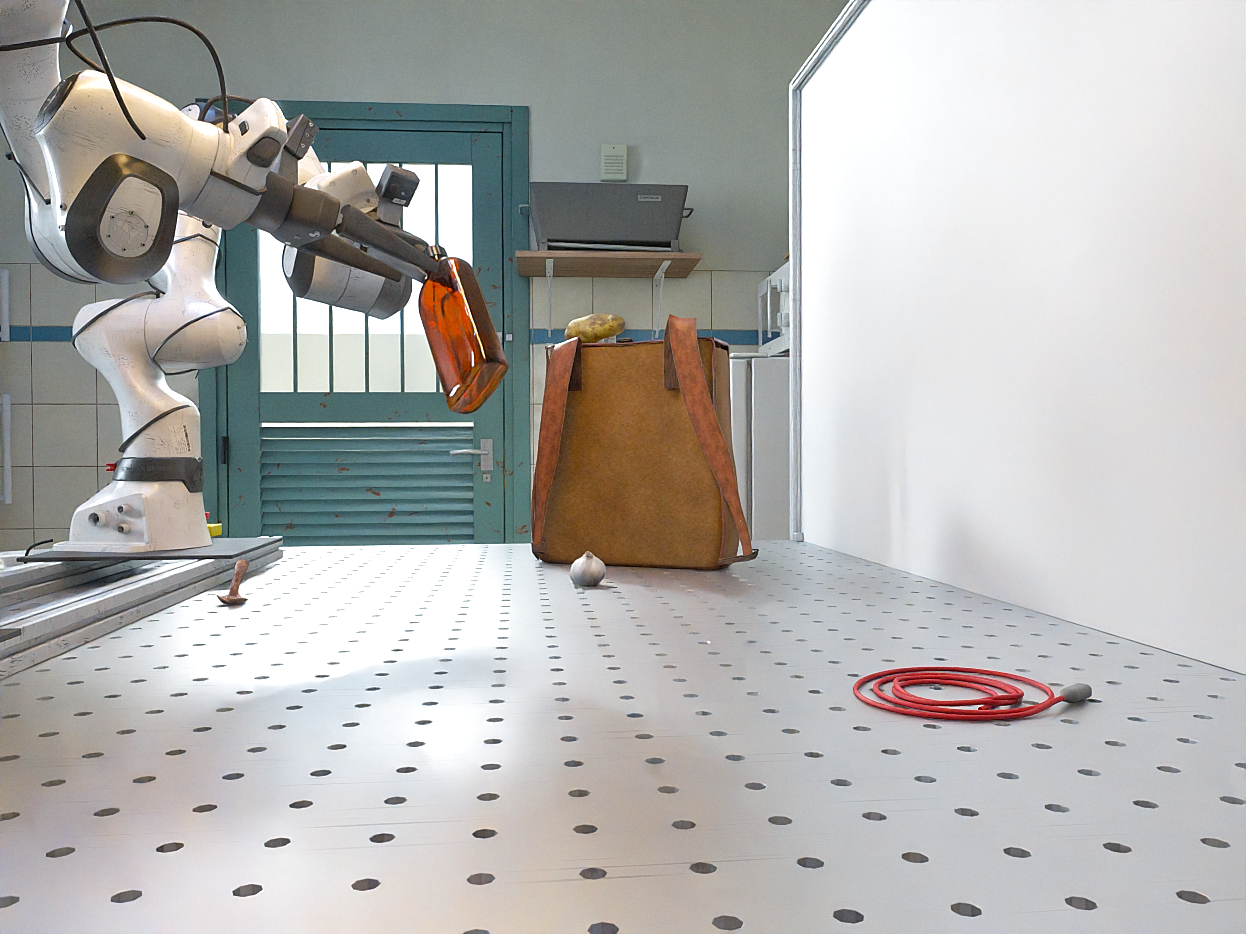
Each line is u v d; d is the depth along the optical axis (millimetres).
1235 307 817
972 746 615
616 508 1602
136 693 761
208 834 477
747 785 548
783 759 590
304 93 3125
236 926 383
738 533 1491
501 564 1650
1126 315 963
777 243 3249
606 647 936
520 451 3187
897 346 1545
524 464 3188
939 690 761
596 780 554
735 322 3239
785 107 3244
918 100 1459
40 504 3081
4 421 2991
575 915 392
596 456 1615
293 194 971
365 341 3155
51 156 834
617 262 2953
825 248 1904
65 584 1361
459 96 3162
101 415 3090
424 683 791
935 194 1401
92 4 3072
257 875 430
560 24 3183
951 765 578
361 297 1380
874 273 1643
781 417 2672
